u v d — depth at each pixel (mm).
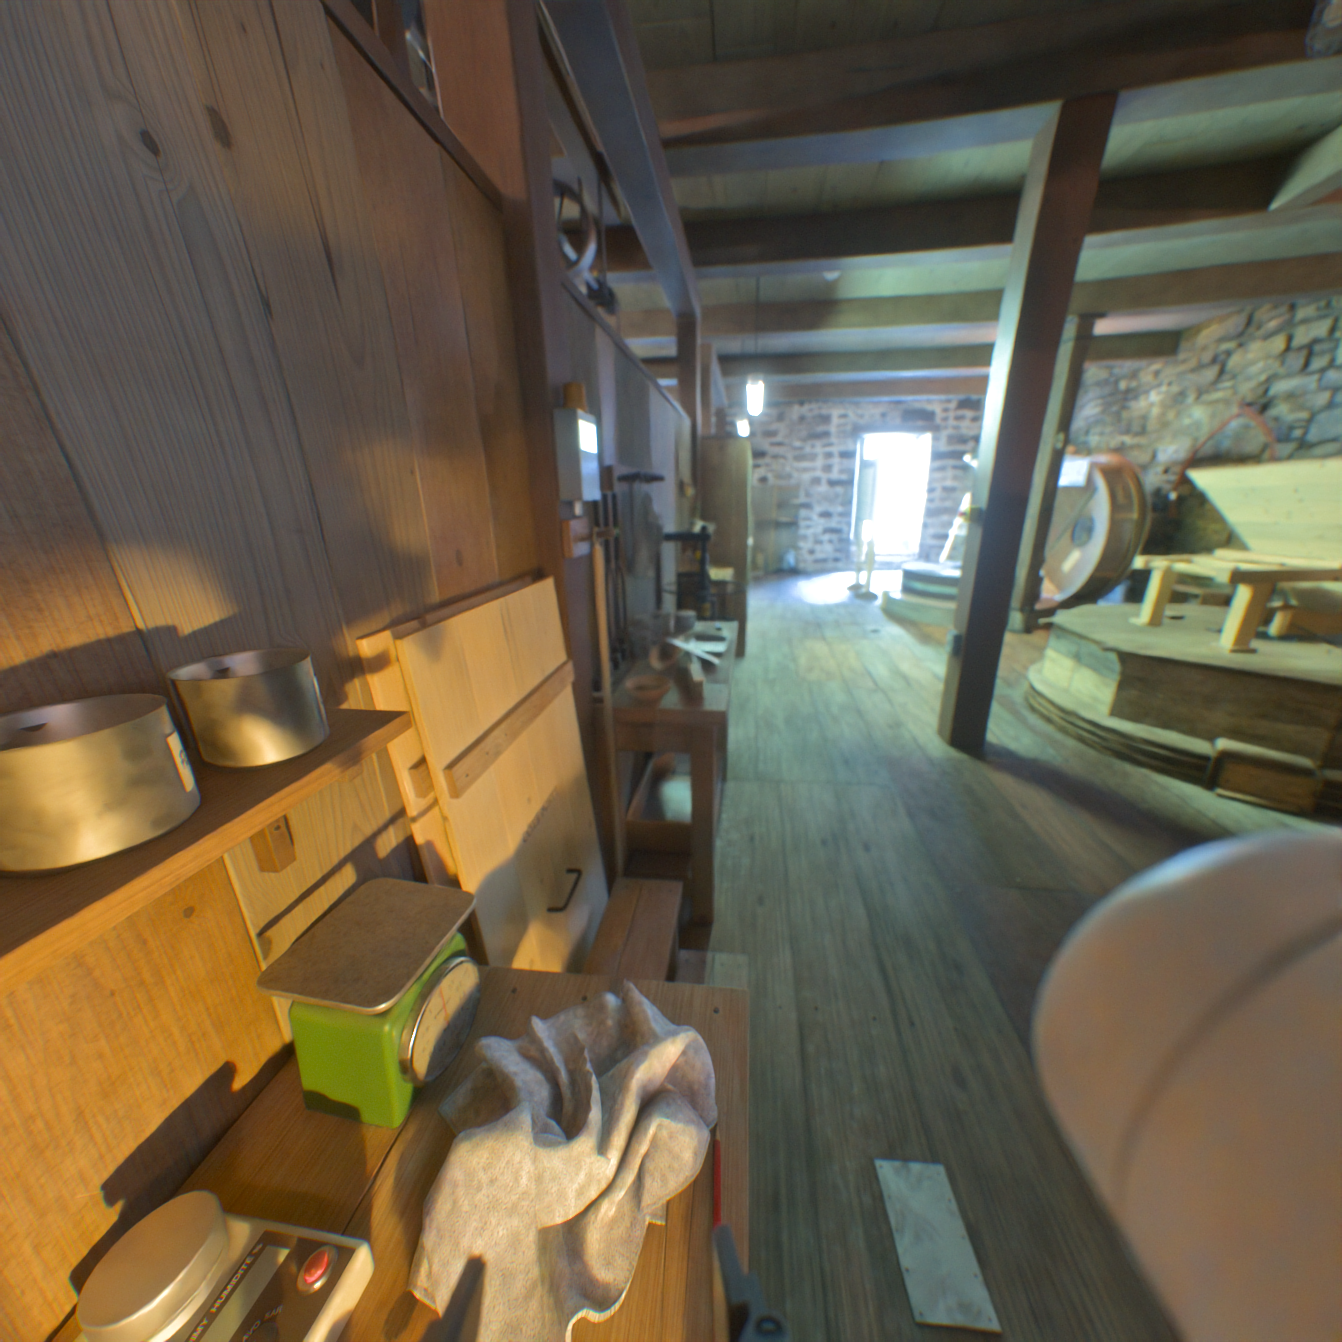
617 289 4557
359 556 685
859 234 3380
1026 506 2665
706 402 5434
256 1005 564
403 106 770
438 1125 531
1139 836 2295
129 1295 385
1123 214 3226
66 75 415
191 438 485
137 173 454
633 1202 469
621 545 2071
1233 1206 74
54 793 314
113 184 439
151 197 463
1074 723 3166
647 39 2157
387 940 540
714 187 3092
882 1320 989
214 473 504
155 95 470
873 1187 1154
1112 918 101
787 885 2036
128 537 440
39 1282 418
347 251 662
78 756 317
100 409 424
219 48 523
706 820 1715
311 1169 506
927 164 2945
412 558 793
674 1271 434
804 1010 1535
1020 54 2157
